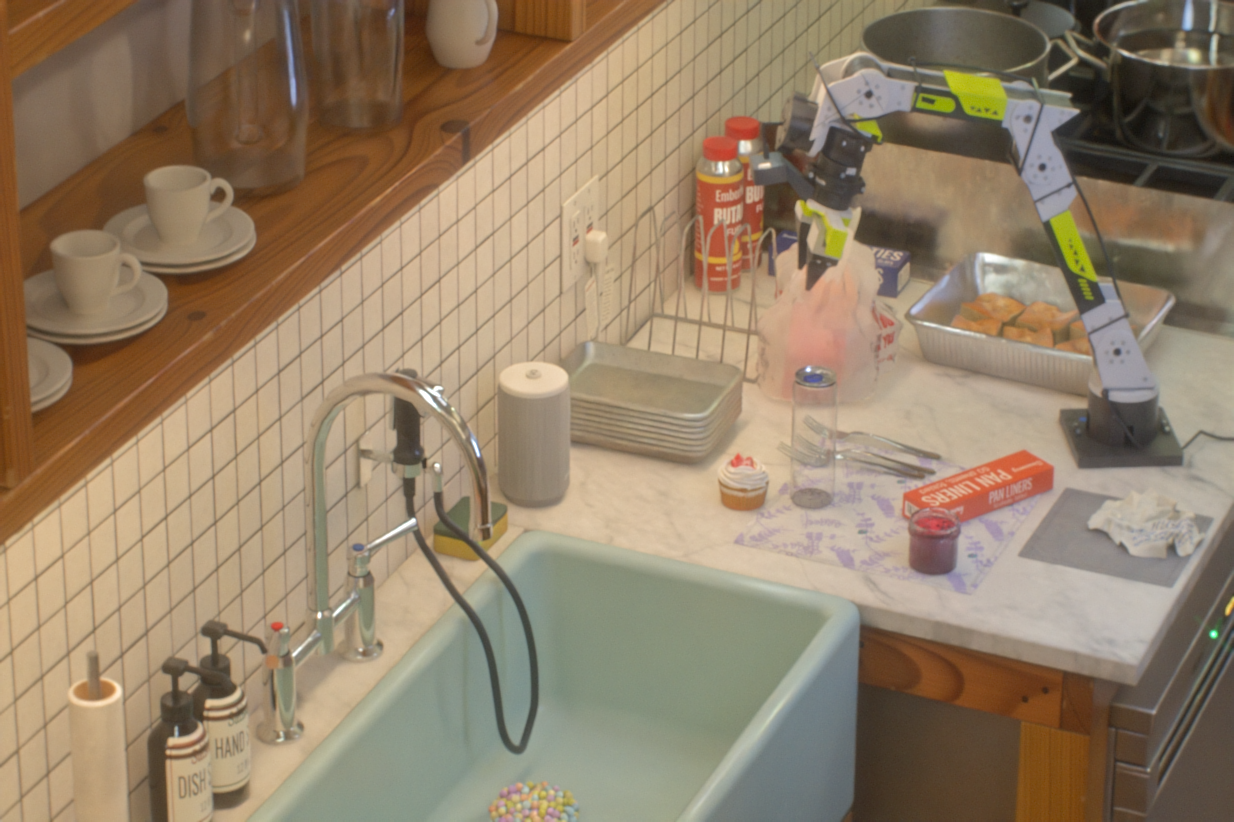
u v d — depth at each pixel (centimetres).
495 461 467.7
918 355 499.6
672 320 509.4
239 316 328.4
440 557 446.6
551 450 455.2
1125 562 446.4
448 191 440.8
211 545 397.4
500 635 442.1
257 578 409.2
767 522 455.2
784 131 453.3
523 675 450.6
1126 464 469.3
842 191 456.2
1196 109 536.8
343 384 400.4
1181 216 506.4
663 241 511.5
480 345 457.3
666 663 447.0
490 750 443.6
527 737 442.8
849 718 436.5
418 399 396.2
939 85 453.6
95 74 357.3
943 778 456.6
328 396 401.6
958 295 510.5
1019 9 556.2
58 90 351.3
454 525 440.7
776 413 483.1
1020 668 434.7
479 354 457.5
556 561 448.8
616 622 448.1
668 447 468.1
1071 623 432.9
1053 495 462.5
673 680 447.4
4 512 295.4
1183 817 467.8
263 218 346.9
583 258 483.4
